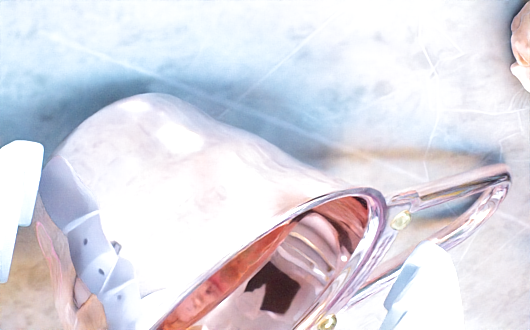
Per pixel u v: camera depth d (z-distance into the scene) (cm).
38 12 19.1
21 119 20.5
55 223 18.9
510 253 26.4
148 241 17.6
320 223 20.9
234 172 18.1
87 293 18.0
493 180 23.0
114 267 17.7
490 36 21.8
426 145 23.4
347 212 20.3
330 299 21.4
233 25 20.2
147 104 19.3
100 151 18.7
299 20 20.5
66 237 18.6
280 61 21.0
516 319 28.3
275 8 20.2
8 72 19.7
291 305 21.6
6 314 23.8
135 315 17.2
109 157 18.6
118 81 20.4
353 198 19.7
